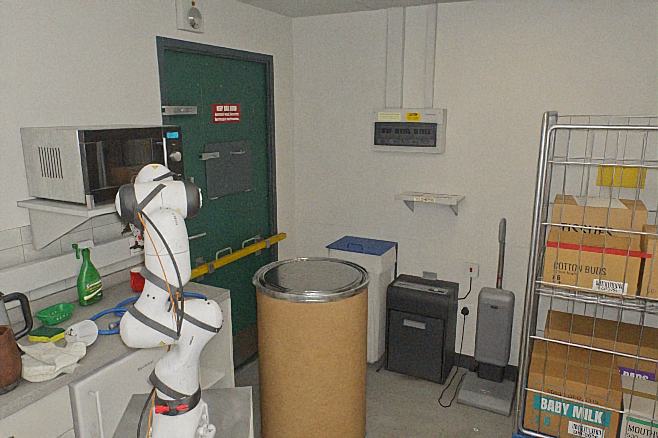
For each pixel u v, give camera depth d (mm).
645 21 2431
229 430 1356
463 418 2717
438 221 3129
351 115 3264
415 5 2917
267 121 3223
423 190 3135
